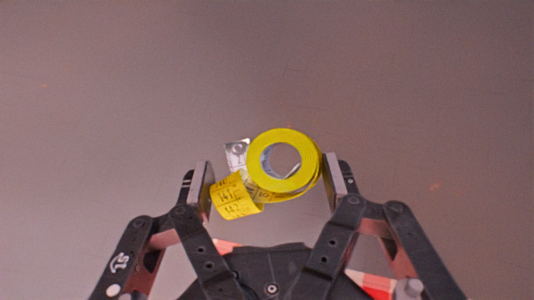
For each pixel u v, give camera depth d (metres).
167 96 0.440
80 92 0.452
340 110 0.414
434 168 0.373
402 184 0.368
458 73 0.426
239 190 0.175
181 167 0.394
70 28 0.505
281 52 0.460
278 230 0.355
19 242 0.368
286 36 0.471
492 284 0.321
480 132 0.389
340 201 0.152
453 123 0.396
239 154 0.218
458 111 0.402
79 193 0.388
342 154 0.388
